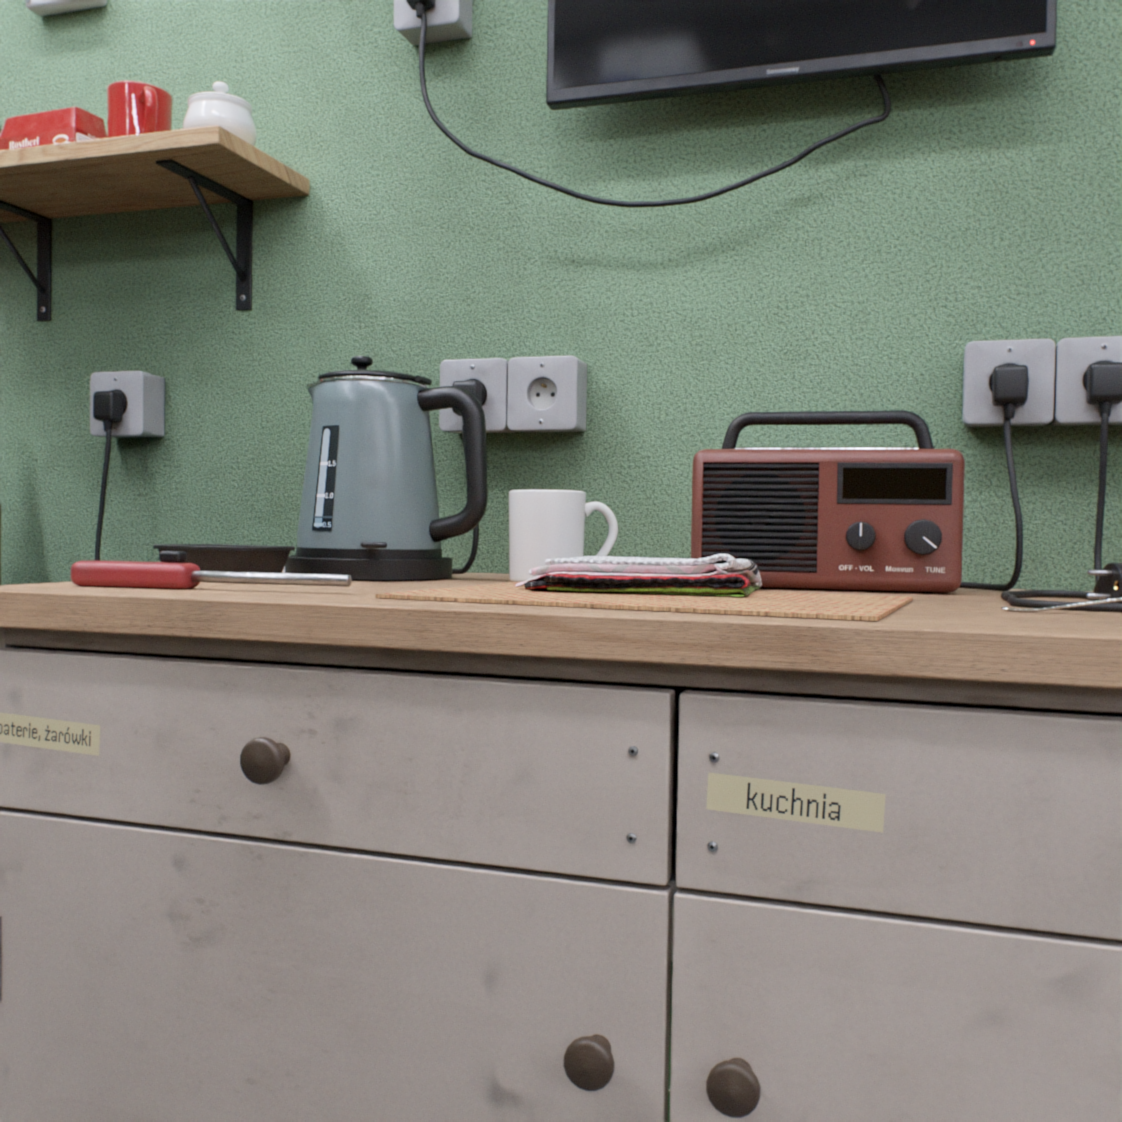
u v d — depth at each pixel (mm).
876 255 1216
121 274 1532
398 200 1397
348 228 1420
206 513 1495
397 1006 767
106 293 1540
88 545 1558
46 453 1578
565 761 725
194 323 1496
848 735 668
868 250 1219
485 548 1368
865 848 666
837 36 1157
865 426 1223
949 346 1194
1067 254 1156
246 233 1463
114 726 838
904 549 1028
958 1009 651
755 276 1258
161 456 1516
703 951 698
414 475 1133
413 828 761
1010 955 642
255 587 953
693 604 771
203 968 817
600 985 720
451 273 1376
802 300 1242
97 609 826
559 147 1329
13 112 1586
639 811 710
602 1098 721
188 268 1497
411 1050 764
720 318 1272
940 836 652
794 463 1064
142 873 832
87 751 846
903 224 1207
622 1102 717
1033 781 636
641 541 1306
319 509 1116
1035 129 1164
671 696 707
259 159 1324
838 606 777
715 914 696
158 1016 830
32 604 845
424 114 1384
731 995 693
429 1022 759
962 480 1019
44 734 858
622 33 1230
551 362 1283
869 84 1215
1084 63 1148
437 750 754
